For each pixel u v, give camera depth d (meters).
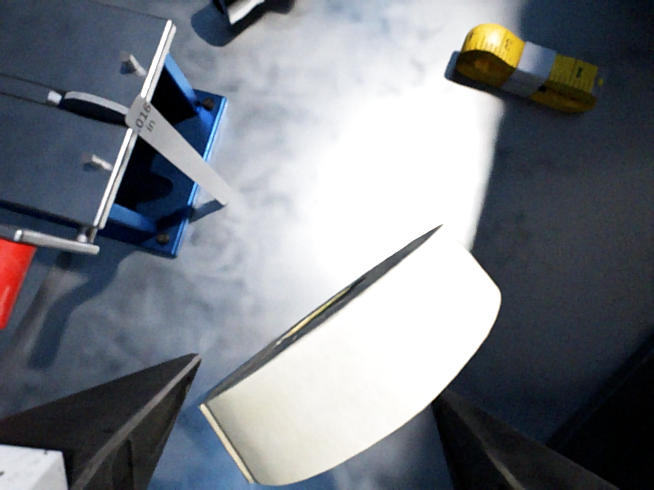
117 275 0.221
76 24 0.162
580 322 0.212
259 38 0.241
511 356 0.210
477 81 0.234
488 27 0.211
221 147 0.231
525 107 0.231
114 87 0.157
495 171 0.225
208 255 0.222
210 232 0.224
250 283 0.219
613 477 0.183
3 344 0.217
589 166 0.225
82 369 0.214
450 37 0.239
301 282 0.218
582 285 0.215
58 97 0.162
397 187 0.225
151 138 0.133
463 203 0.223
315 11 0.243
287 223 0.223
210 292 0.218
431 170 0.226
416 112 0.232
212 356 0.213
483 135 0.229
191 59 0.240
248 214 0.225
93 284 0.221
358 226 0.222
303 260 0.220
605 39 0.236
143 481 0.078
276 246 0.222
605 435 0.194
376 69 0.237
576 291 0.214
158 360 0.213
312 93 0.235
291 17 0.243
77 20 0.162
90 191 0.150
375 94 0.234
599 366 0.208
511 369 0.209
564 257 0.217
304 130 0.232
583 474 0.072
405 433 0.205
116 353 0.215
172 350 0.214
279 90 0.236
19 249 0.125
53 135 0.154
